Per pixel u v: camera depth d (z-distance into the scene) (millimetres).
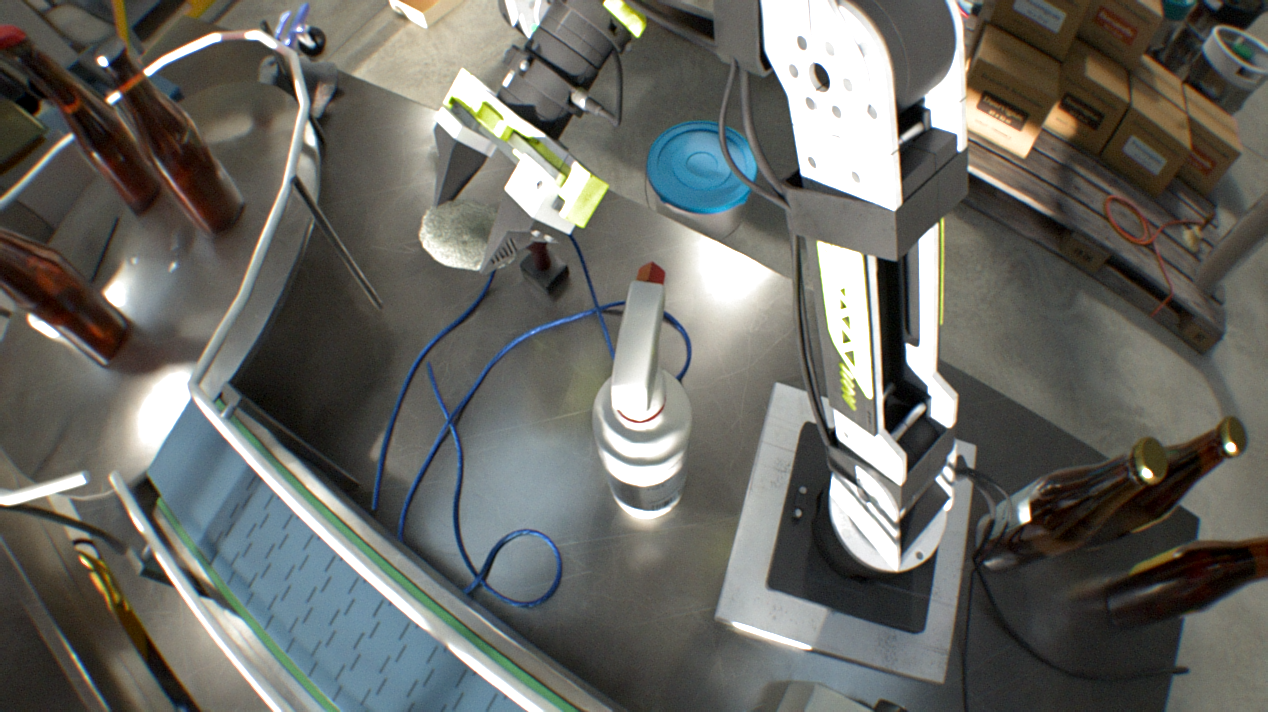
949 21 209
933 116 248
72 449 425
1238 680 1086
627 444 397
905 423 359
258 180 556
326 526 339
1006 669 460
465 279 646
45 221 598
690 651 483
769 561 497
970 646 472
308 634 367
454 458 559
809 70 222
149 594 487
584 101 403
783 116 1918
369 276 651
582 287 638
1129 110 1474
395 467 555
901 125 262
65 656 399
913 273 325
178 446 427
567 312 625
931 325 327
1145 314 1581
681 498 540
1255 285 1632
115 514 523
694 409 577
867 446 356
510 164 717
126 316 490
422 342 613
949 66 222
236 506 406
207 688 451
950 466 394
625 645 486
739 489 542
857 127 223
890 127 210
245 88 630
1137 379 1486
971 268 1654
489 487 547
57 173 591
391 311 631
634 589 506
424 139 742
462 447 564
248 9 2433
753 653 481
